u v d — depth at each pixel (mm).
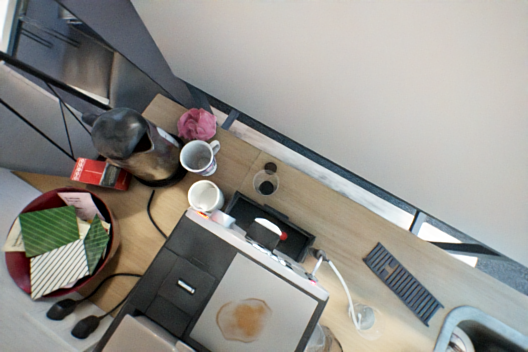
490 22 253
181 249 350
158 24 619
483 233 681
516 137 356
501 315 629
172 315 330
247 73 599
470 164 459
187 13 514
